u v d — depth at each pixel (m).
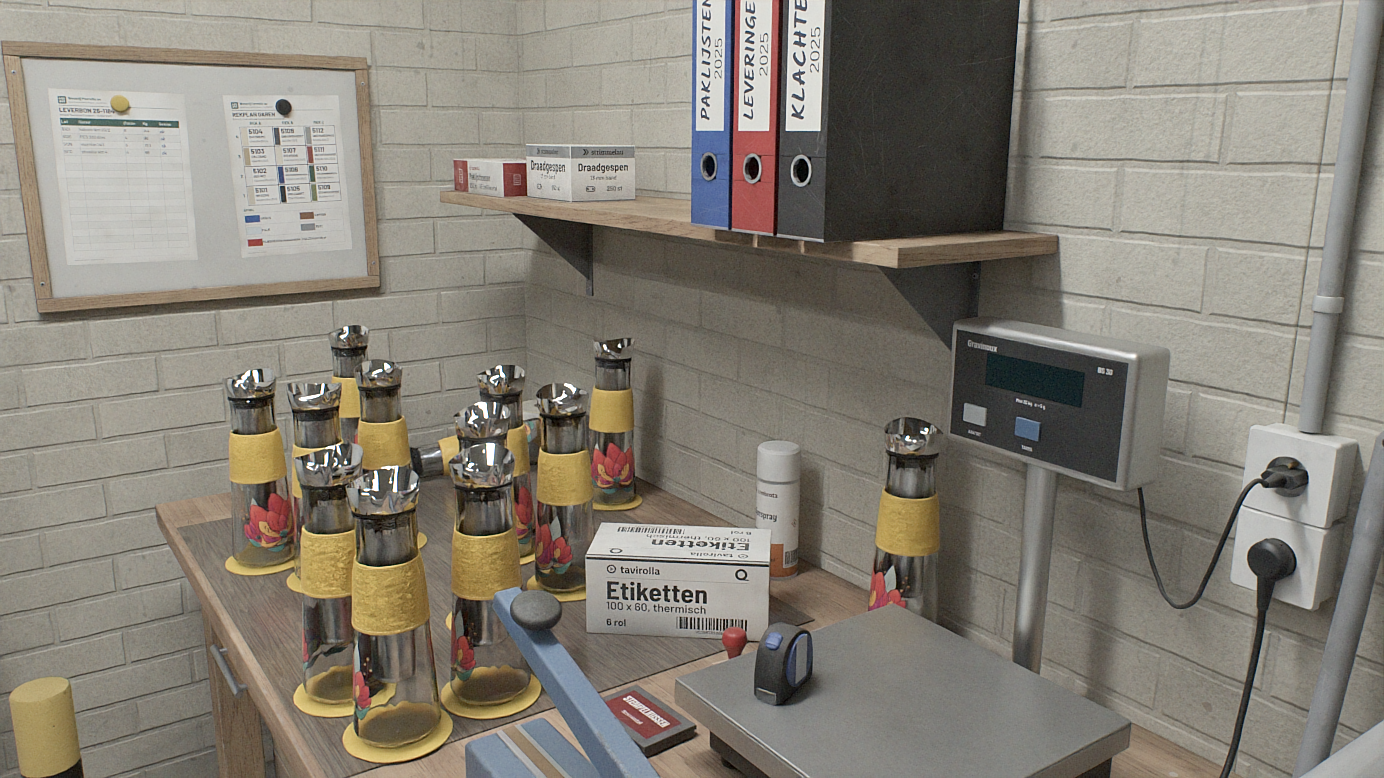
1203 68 1.036
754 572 1.351
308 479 1.147
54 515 1.895
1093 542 1.209
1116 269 1.142
